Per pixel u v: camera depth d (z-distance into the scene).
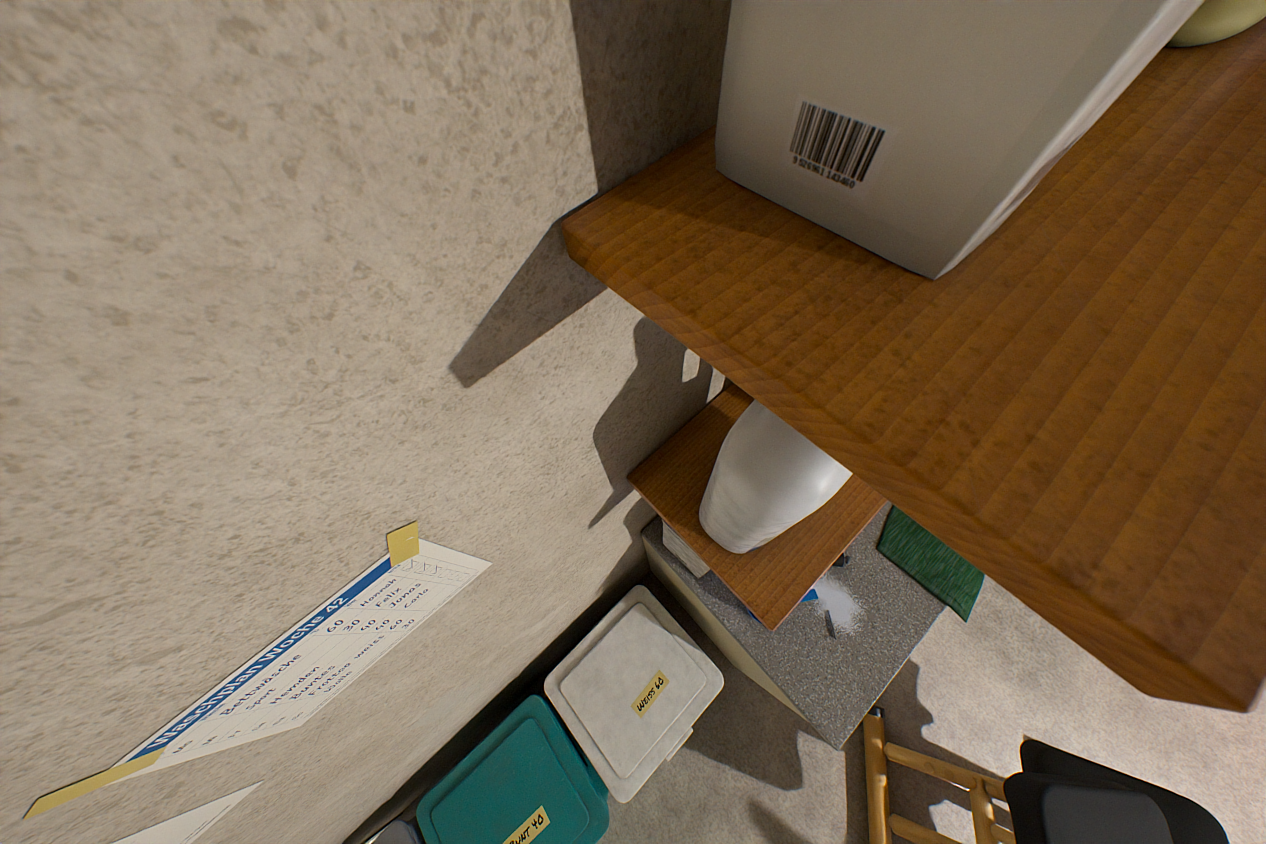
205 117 0.090
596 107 0.151
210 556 0.167
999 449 0.104
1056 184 0.148
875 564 0.761
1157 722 1.240
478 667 0.660
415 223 0.135
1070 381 0.110
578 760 0.915
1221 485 0.094
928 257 0.127
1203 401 0.104
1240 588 0.084
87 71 0.077
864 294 0.133
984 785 1.081
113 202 0.089
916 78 0.102
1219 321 0.114
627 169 0.181
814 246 0.146
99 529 0.132
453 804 0.892
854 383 0.118
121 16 0.075
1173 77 0.170
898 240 0.131
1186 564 0.087
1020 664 1.344
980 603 1.439
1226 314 0.115
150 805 0.264
